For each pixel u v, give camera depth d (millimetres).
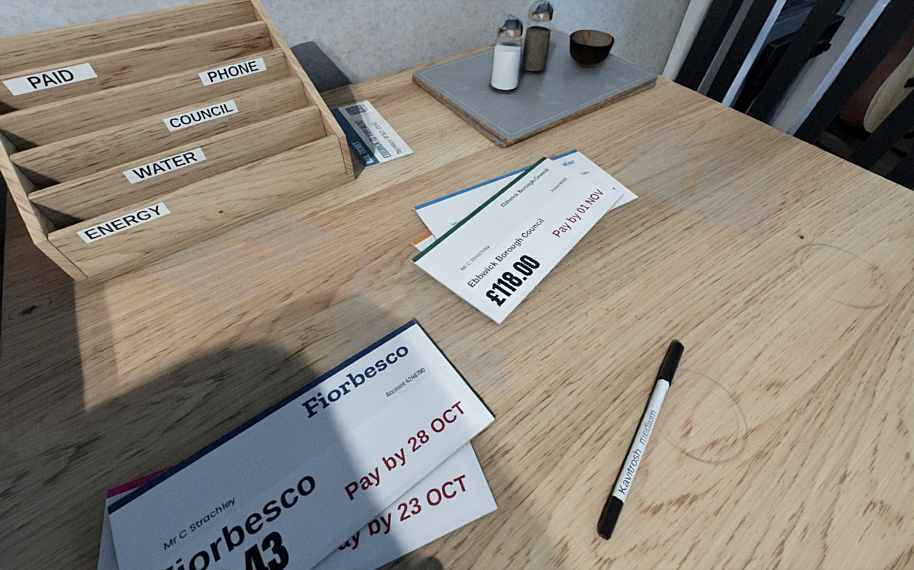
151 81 363
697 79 781
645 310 333
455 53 689
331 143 394
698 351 309
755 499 244
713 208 417
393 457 253
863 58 595
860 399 286
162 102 377
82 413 272
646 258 370
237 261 362
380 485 243
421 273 355
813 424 274
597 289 346
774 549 228
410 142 488
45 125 338
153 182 351
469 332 317
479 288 337
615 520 230
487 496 241
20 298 333
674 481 250
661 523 236
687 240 386
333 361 300
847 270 364
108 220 318
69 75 352
